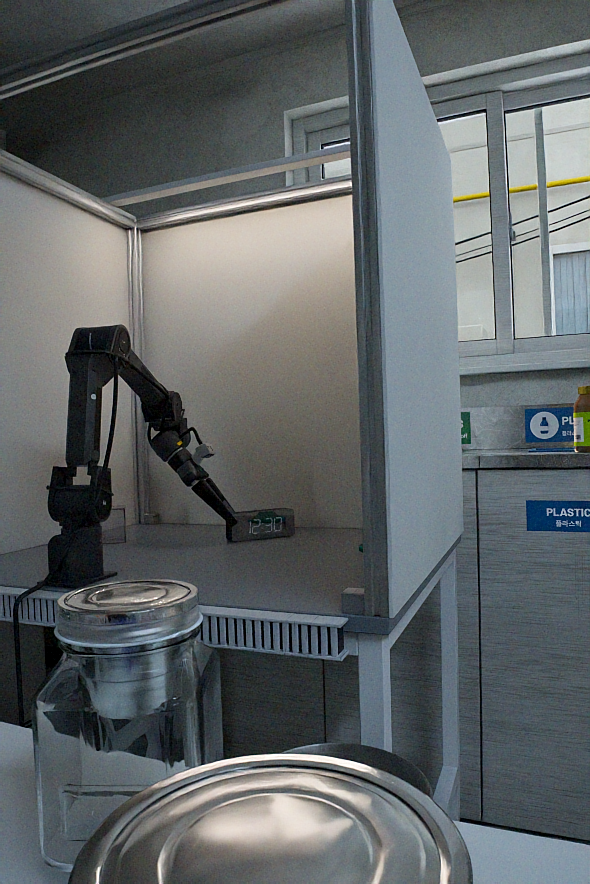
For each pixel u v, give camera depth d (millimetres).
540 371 1816
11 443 1267
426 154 1040
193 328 1603
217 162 2232
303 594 855
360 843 111
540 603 1387
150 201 2351
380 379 729
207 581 951
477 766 1448
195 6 814
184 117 2284
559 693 1373
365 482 738
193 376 1605
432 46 1916
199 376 1599
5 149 2649
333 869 104
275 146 2139
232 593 872
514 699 1412
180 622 301
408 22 1944
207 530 1492
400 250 817
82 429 987
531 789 1400
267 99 2147
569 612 1362
